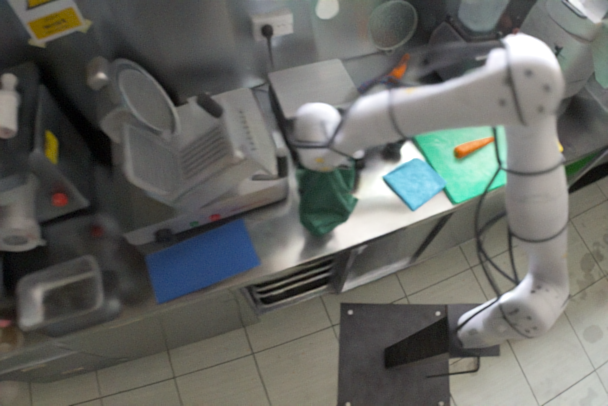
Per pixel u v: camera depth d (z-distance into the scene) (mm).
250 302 1359
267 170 816
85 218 1029
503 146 1143
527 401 1510
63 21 824
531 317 556
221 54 1133
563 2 967
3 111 712
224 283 945
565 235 487
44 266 952
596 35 985
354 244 1000
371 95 1258
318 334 1697
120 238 1000
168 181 866
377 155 1136
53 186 890
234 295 1121
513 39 404
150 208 943
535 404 1501
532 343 1645
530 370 1581
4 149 720
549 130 442
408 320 1712
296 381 1591
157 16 932
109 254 976
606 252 1871
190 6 946
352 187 1082
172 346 1477
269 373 1607
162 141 931
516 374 1576
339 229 1019
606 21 932
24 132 713
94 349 1156
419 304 1749
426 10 1250
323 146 539
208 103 729
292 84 1144
